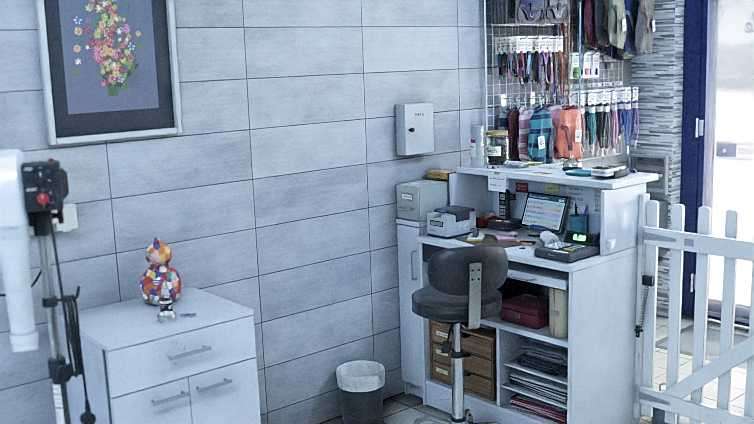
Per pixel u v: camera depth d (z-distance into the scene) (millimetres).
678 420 3599
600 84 4819
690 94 4910
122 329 2767
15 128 2785
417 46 3921
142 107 3064
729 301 3227
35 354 2914
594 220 3675
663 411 3589
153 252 2996
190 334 2798
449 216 3721
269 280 3528
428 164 4053
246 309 2952
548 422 3432
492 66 4269
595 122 4589
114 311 2977
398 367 4076
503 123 4224
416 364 3988
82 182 2957
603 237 3317
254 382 2988
